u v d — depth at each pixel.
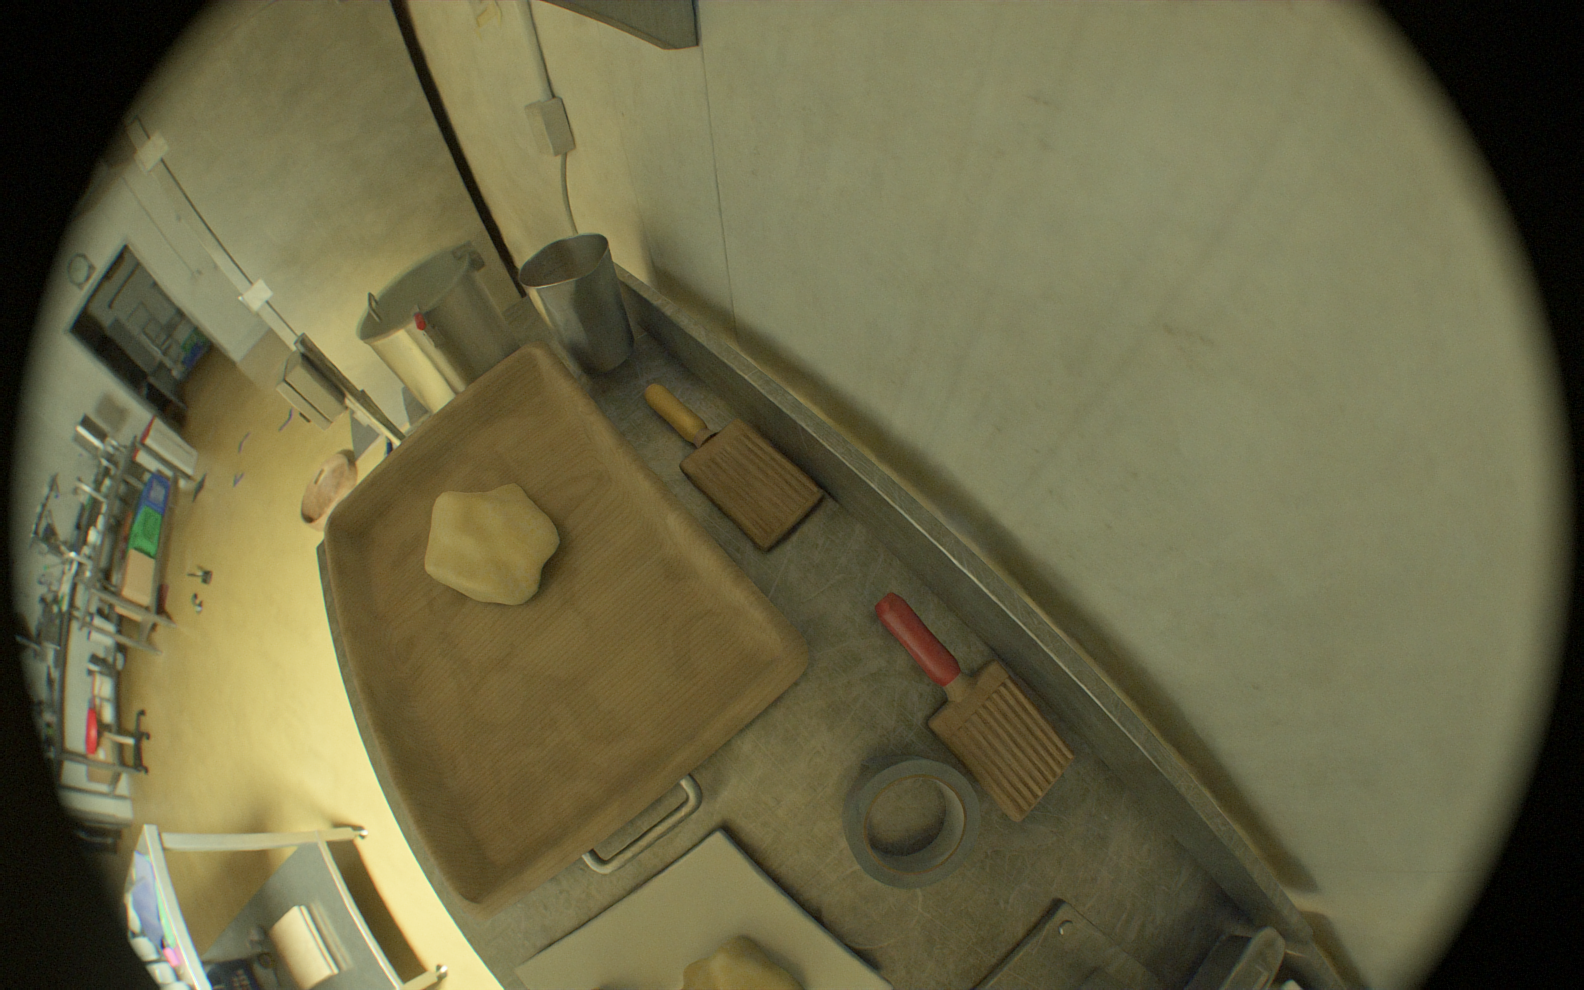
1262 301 0.108
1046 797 0.324
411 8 0.438
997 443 0.316
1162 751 0.265
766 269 0.389
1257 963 0.146
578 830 0.259
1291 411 0.121
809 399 0.502
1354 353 0.079
